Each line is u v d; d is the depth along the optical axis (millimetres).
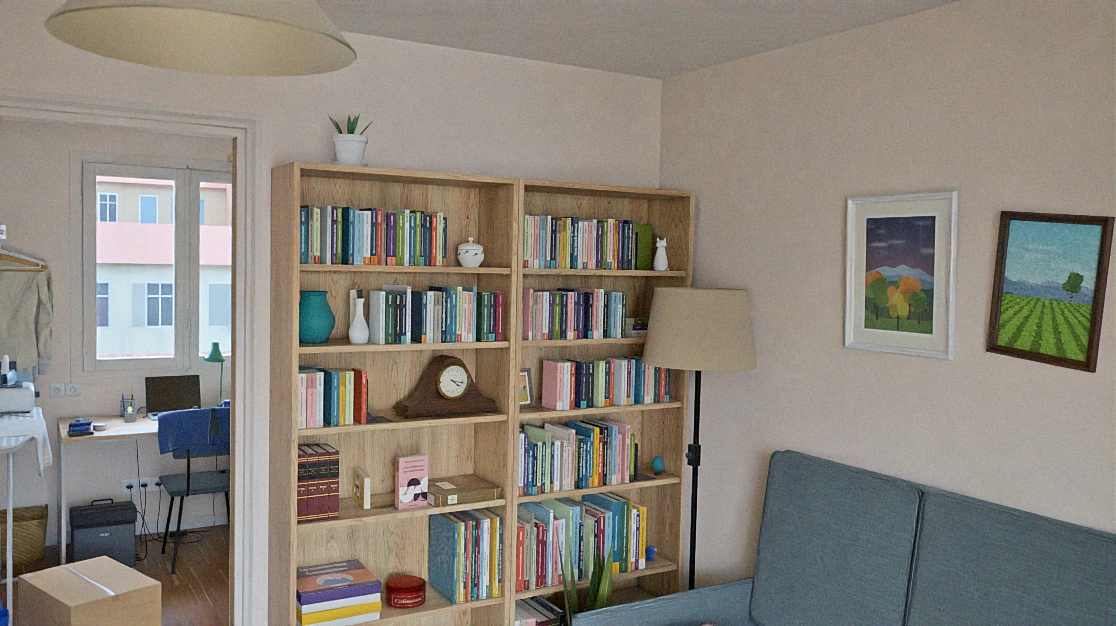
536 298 3343
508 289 3284
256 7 946
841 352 3076
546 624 3450
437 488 3287
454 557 3235
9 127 5069
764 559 3159
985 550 2464
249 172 3058
